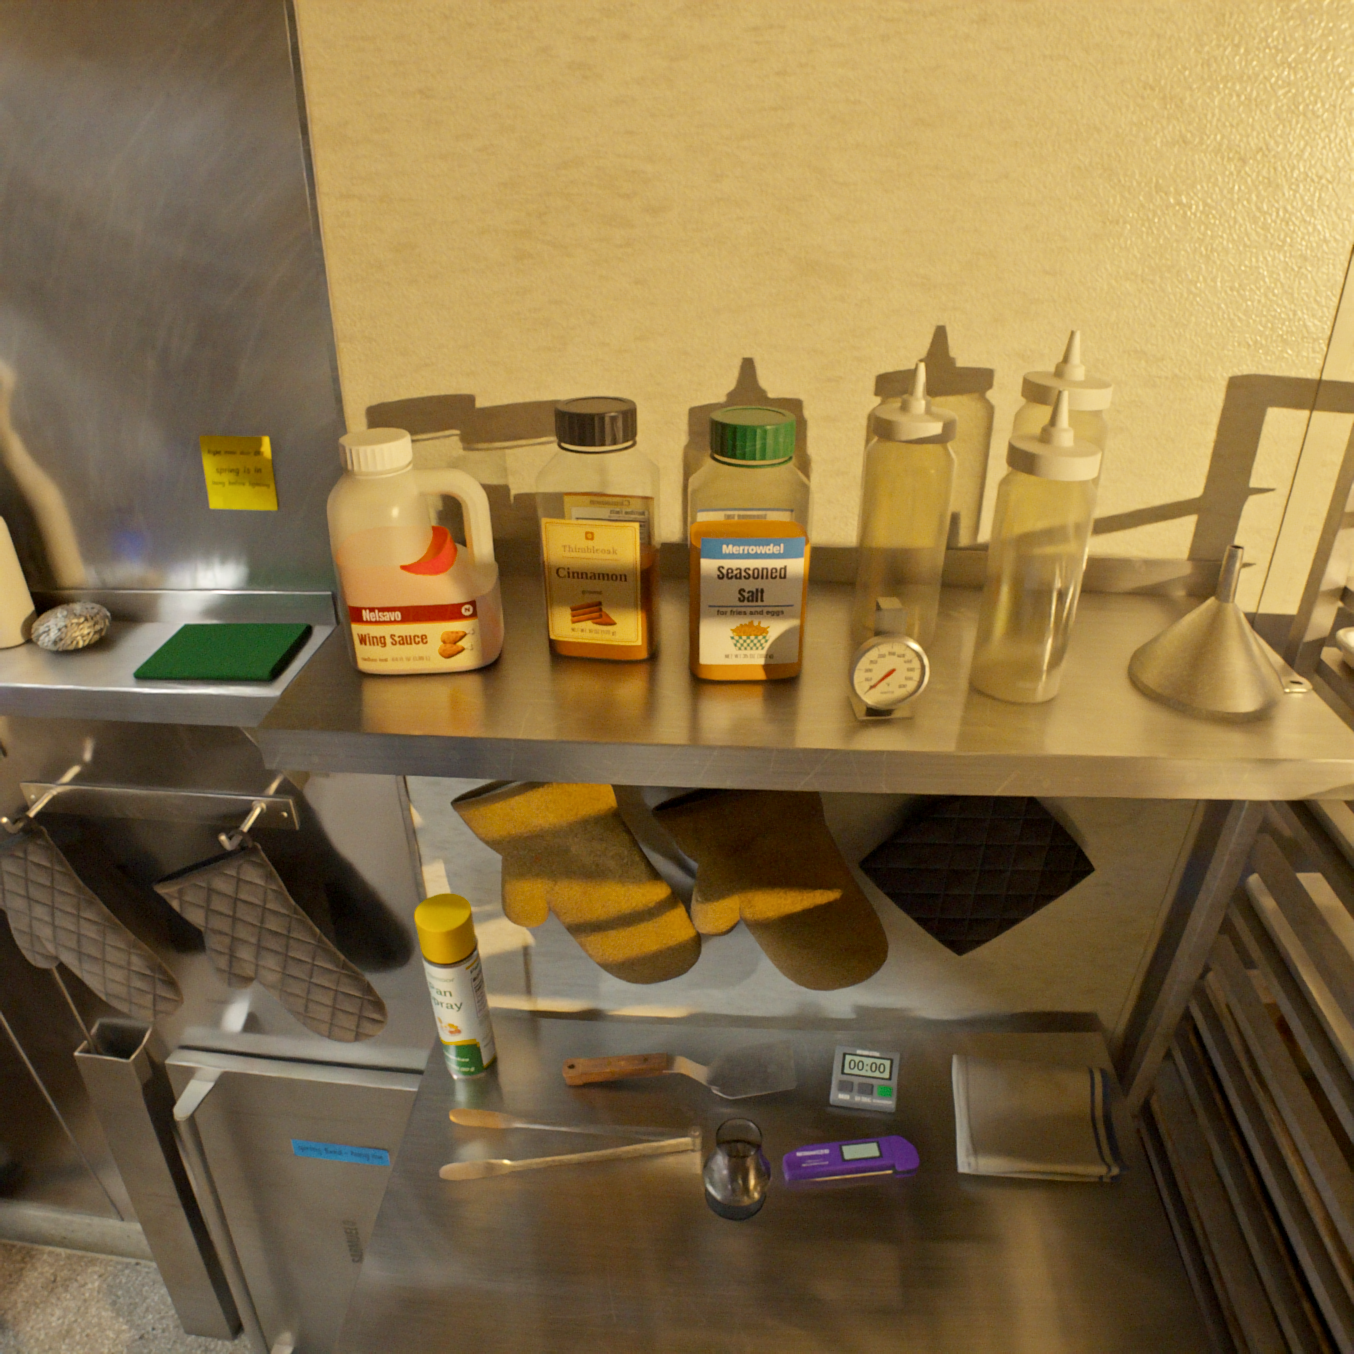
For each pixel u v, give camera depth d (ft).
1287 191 2.412
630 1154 3.422
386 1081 4.401
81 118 2.490
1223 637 2.342
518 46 2.375
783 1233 3.180
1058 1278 2.987
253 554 3.163
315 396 2.882
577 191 2.558
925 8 2.272
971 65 2.332
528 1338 2.845
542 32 2.355
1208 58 2.270
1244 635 2.343
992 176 2.467
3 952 4.301
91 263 2.697
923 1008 4.051
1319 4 2.186
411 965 4.096
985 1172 3.355
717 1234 3.180
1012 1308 2.905
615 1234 3.179
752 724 2.323
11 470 3.050
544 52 2.380
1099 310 2.621
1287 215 2.443
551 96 2.435
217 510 3.089
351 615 2.446
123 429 2.961
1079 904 3.716
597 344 2.769
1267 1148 2.876
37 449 3.008
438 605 2.436
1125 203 2.470
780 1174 3.390
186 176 2.565
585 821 3.335
